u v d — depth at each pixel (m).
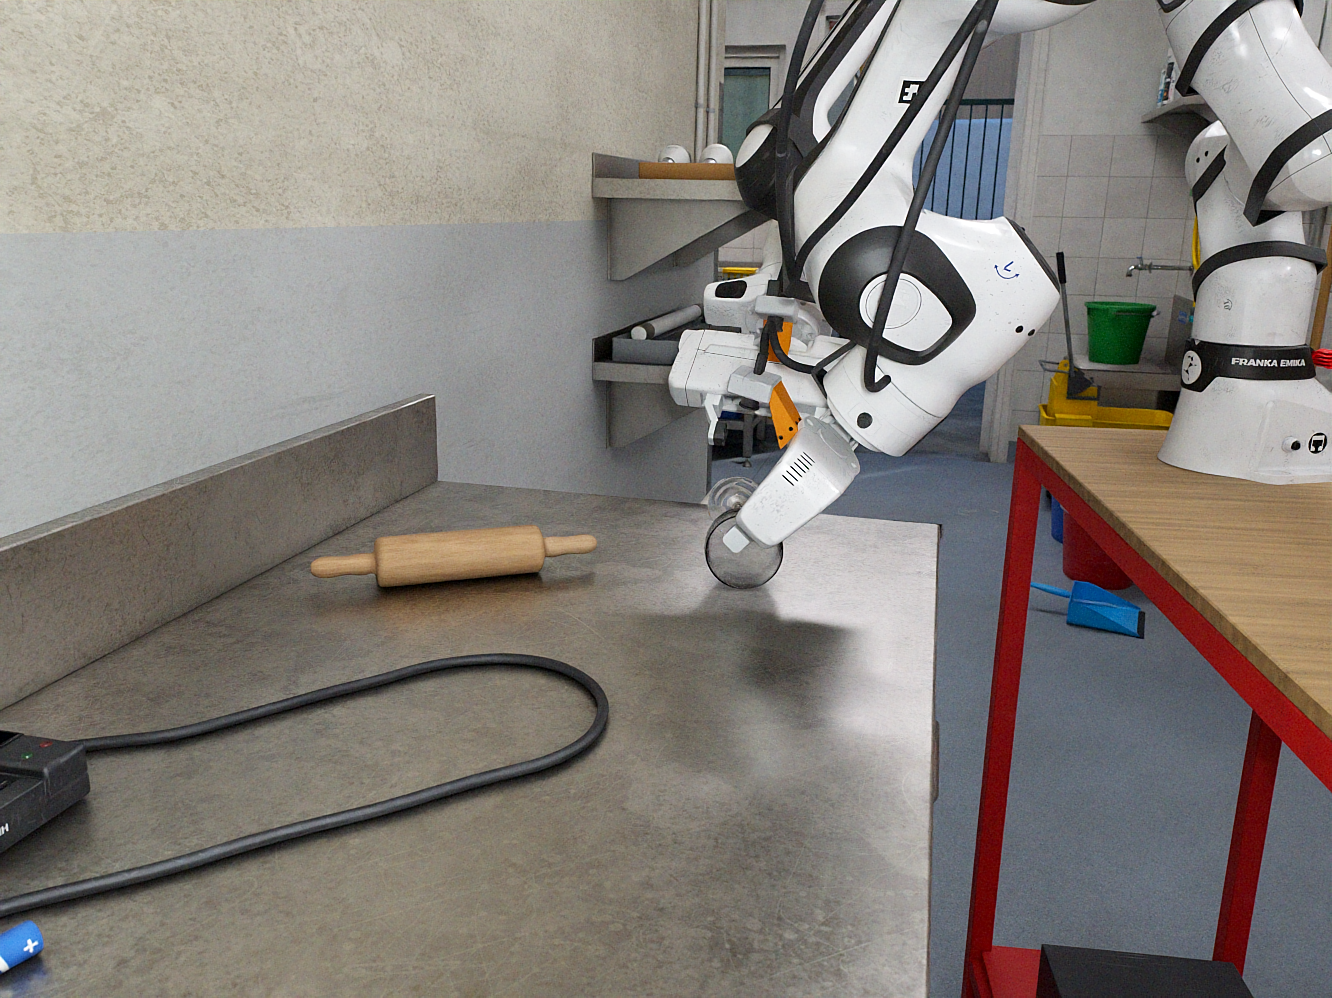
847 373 0.815
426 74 1.181
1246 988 1.400
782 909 0.496
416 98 1.163
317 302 1.010
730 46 5.233
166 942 0.468
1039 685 2.849
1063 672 2.933
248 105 0.891
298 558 0.959
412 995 0.439
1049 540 4.104
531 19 1.454
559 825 0.558
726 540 0.881
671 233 1.841
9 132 0.672
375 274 1.108
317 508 0.994
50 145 0.702
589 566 0.953
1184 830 2.202
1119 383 4.645
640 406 1.929
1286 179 1.061
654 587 0.905
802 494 0.787
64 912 0.486
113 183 0.756
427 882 0.510
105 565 0.744
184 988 0.441
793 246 0.794
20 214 0.684
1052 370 4.329
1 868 0.517
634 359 1.827
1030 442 1.367
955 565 3.791
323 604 0.852
